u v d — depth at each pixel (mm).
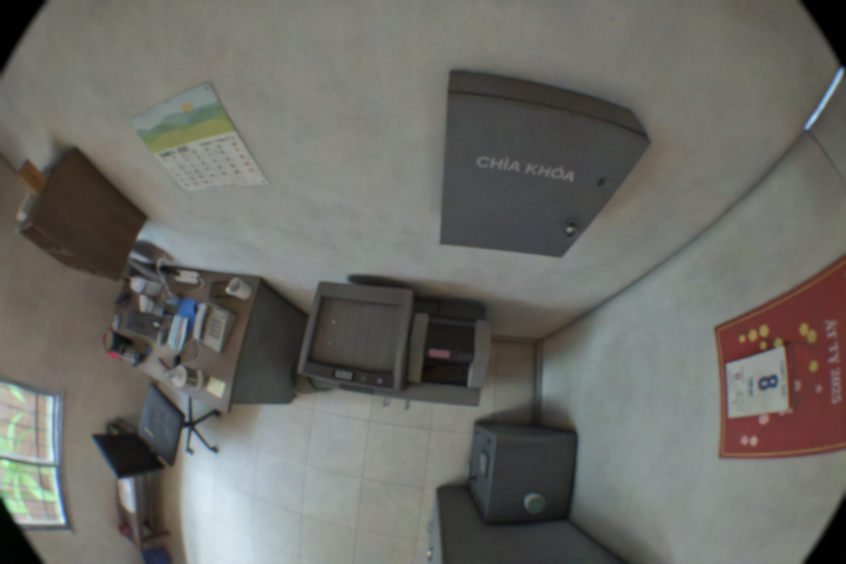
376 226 729
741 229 355
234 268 1158
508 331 1607
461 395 1016
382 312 967
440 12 237
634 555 404
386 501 1395
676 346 576
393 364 893
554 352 1486
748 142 226
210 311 1068
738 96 171
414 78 337
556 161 347
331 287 979
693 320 521
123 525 660
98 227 502
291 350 1586
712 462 322
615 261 722
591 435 927
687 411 472
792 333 192
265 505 1332
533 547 660
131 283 1156
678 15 130
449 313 1152
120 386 1217
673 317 607
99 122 290
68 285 789
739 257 366
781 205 220
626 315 859
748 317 326
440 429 1589
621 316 891
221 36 234
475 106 290
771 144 189
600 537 604
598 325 1054
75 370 797
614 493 652
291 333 1580
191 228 814
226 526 1210
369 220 705
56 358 637
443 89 350
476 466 1306
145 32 164
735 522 160
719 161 300
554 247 557
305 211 688
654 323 694
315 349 915
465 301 1196
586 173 353
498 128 316
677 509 358
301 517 1318
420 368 959
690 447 416
